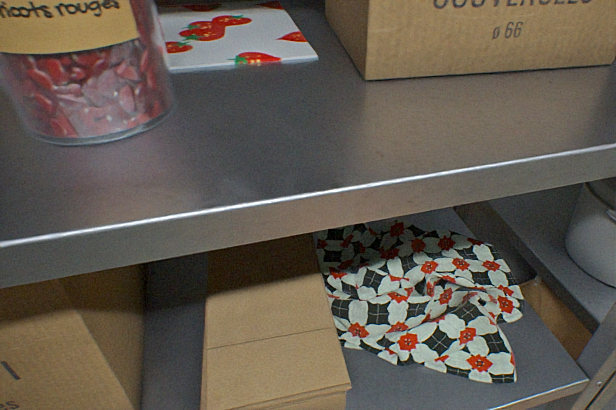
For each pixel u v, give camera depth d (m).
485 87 0.357
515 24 0.353
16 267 0.211
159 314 0.626
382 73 0.359
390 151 0.273
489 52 0.365
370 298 0.622
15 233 0.207
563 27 0.364
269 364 0.494
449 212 0.824
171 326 0.610
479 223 1.027
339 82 0.360
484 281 0.684
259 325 0.538
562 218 0.815
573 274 0.701
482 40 0.356
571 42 0.375
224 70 0.377
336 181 0.246
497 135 0.292
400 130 0.295
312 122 0.303
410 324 0.593
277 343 0.516
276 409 0.470
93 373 0.433
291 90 0.346
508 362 0.553
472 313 0.562
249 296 0.575
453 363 0.568
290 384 0.475
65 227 0.211
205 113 0.311
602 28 0.373
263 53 0.406
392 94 0.343
